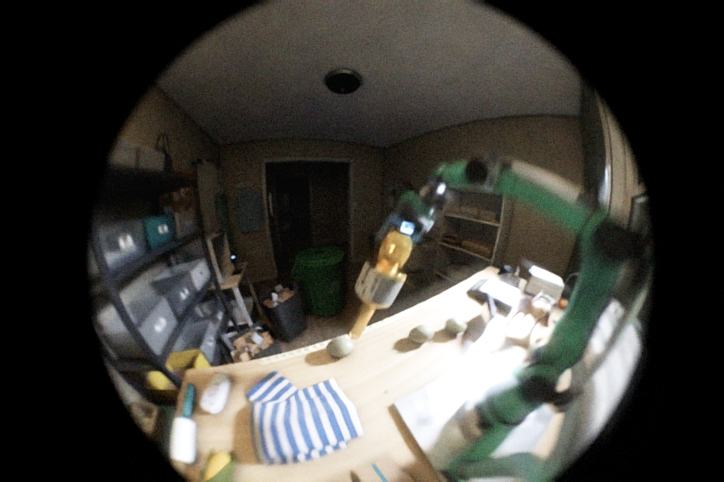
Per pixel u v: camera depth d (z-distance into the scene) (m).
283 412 0.209
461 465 0.079
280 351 0.876
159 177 0.247
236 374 0.282
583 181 0.468
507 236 1.316
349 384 0.326
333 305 1.753
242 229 1.983
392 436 0.204
